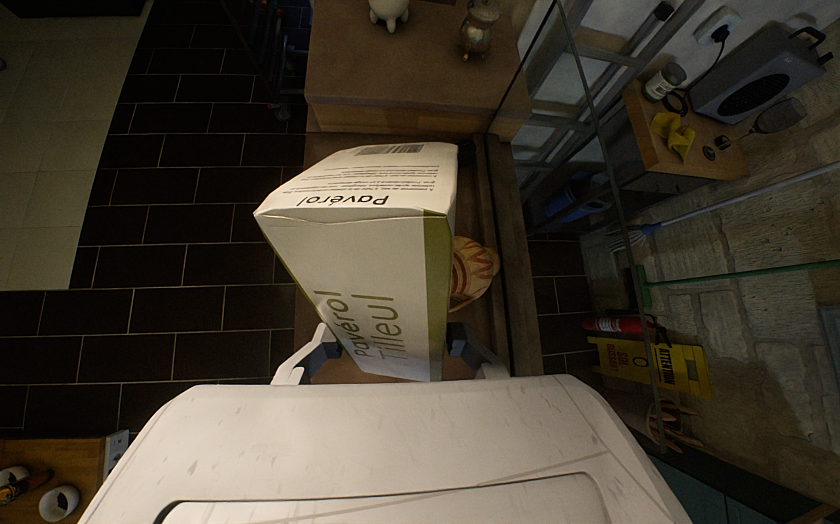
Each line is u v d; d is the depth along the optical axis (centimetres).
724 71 69.0
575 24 55.7
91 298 116.9
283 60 136.7
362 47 49.5
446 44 53.0
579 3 52.9
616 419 8.0
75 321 113.6
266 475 6.2
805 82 60.6
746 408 81.0
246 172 142.4
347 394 8.6
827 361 62.0
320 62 47.2
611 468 6.8
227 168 141.2
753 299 79.7
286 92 138.1
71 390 107.5
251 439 7.0
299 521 5.6
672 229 107.5
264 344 125.8
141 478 5.8
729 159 77.4
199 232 131.8
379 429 7.6
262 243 135.7
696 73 76.0
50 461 90.1
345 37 49.4
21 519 83.8
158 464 6.1
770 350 75.1
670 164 71.9
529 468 6.8
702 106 75.7
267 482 6.1
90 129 133.5
